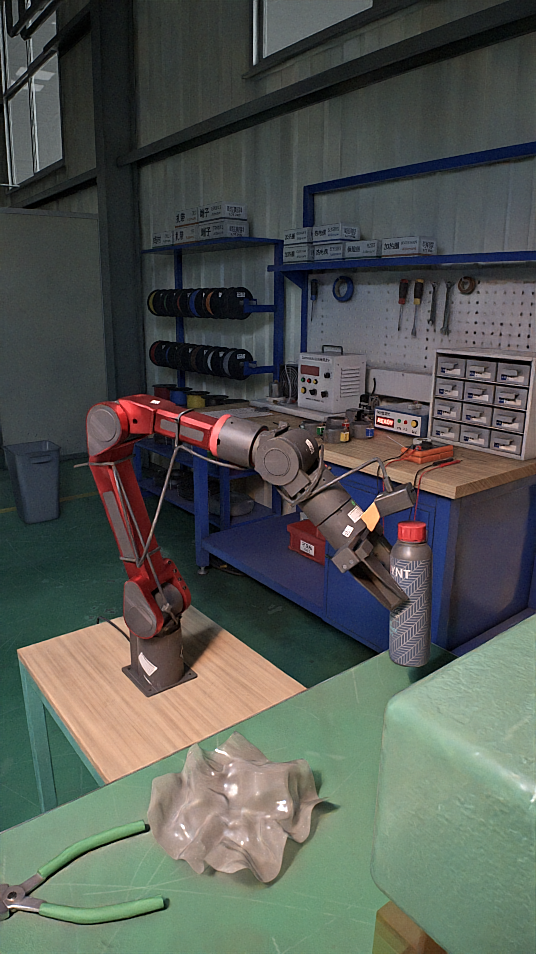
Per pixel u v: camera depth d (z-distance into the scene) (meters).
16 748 1.818
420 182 2.489
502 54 2.111
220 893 0.509
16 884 0.512
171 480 3.963
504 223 2.228
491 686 0.259
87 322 5.023
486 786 0.216
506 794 0.210
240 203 3.214
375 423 2.399
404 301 2.550
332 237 2.616
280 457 0.730
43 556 3.219
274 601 2.757
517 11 1.880
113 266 4.393
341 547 0.722
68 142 5.243
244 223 3.257
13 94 6.232
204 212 3.302
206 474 2.887
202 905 0.498
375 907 0.496
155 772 0.648
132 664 0.963
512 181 2.174
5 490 4.332
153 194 4.219
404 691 0.258
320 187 2.853
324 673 2.220
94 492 4.298
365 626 2.113
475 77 2.210
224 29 3.315
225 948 0.462
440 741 0.232
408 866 0.256
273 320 3.401
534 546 2.237
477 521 1.950
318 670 2.238
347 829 0.576
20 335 4.721
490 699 0.250
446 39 2.099
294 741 0.698
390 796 0.258
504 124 2.157
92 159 4.907
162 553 3.273
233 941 0.468
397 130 2.520
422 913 0.253
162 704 0.884
